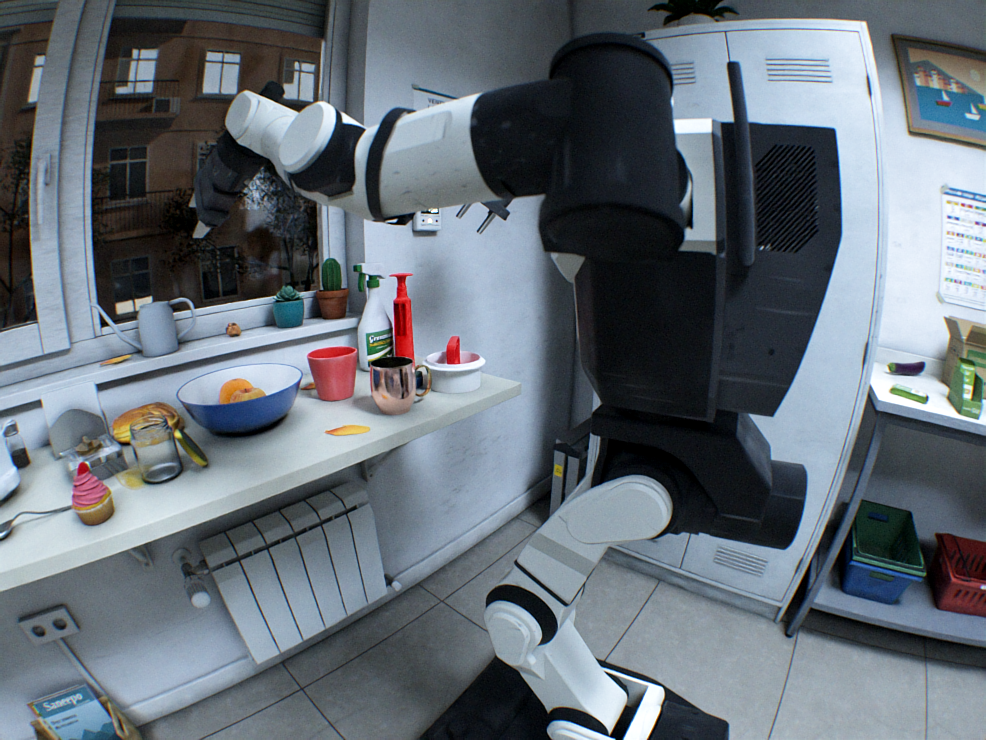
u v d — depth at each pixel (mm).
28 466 465
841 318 860
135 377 705
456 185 304
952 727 342
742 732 723
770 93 829
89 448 475
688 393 390
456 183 302
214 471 550
